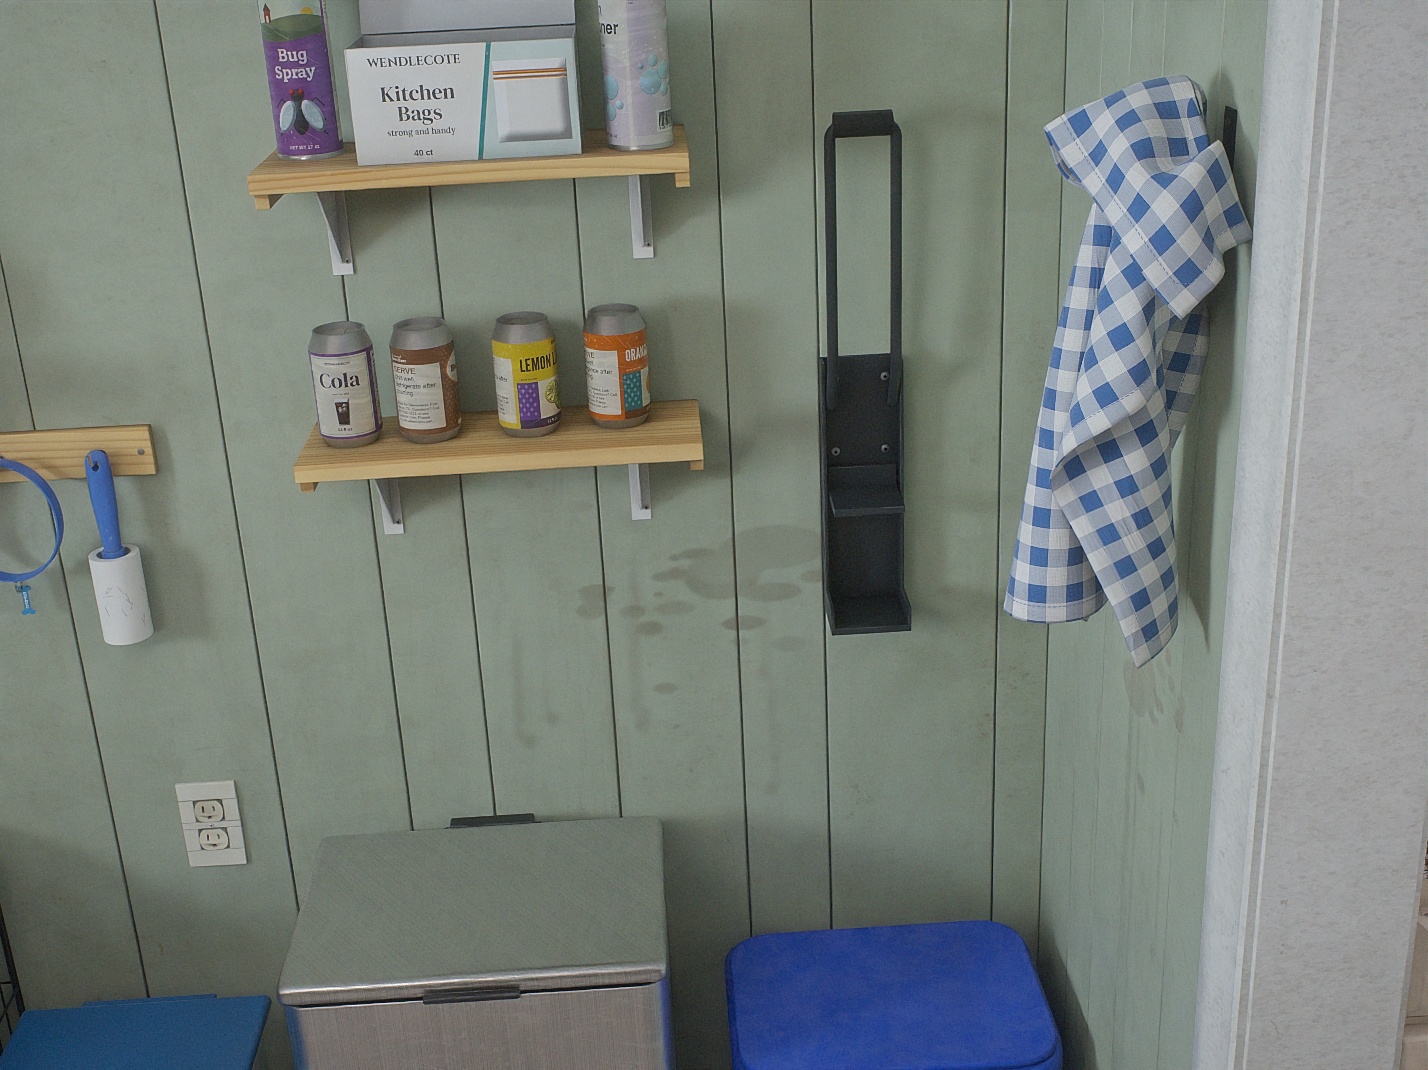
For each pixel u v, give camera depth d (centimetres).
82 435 191.2
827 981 205.2
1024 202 187.7
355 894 194.6
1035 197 187.6
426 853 201.7
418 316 189.4
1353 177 114.8
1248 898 136.5
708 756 211.4
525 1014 182.0
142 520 196.7
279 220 184.8
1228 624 135.0
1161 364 136.5
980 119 184.2
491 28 178.5
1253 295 125.2
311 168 168.2
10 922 215.7
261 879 215.0
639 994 181.8
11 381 190.0
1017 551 144.0
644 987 181.5
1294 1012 140.1
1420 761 131.8
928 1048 193.3
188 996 210.7
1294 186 117.5
